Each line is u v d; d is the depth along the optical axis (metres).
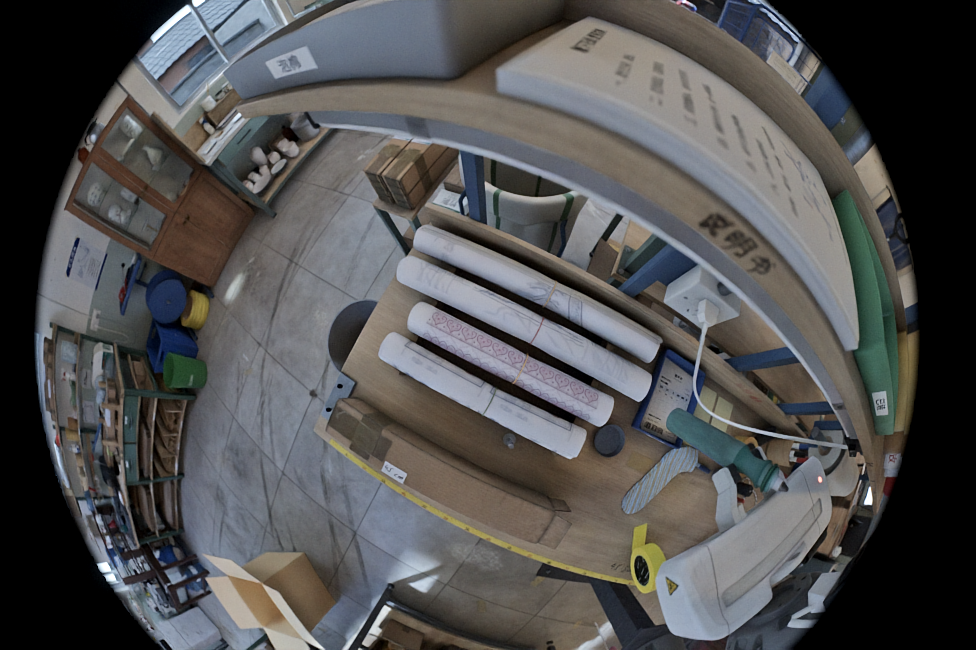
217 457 1.303
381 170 0.674
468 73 0.075
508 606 1.047
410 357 0.455
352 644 0.558
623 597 0.621
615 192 0.086
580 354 0.439
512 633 0.990
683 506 0.429
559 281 0.518
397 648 0.757
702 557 0.085
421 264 0.490
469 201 0.435
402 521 1.192
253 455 1.296
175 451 1.202
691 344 0.420
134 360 0.998
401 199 0.763
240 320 1.481
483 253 0.482
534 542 0.384
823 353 0.054
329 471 1.261
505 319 0.460
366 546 1.166
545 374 0.434
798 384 0.437
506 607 1.046
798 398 0.429
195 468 1.290
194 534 1.153
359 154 1.672
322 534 1.185
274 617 0.761
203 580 0.926
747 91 0.059
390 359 0.460
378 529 1.186
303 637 0.613
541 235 0.829
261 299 1.493
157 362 1.050
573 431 0.420
